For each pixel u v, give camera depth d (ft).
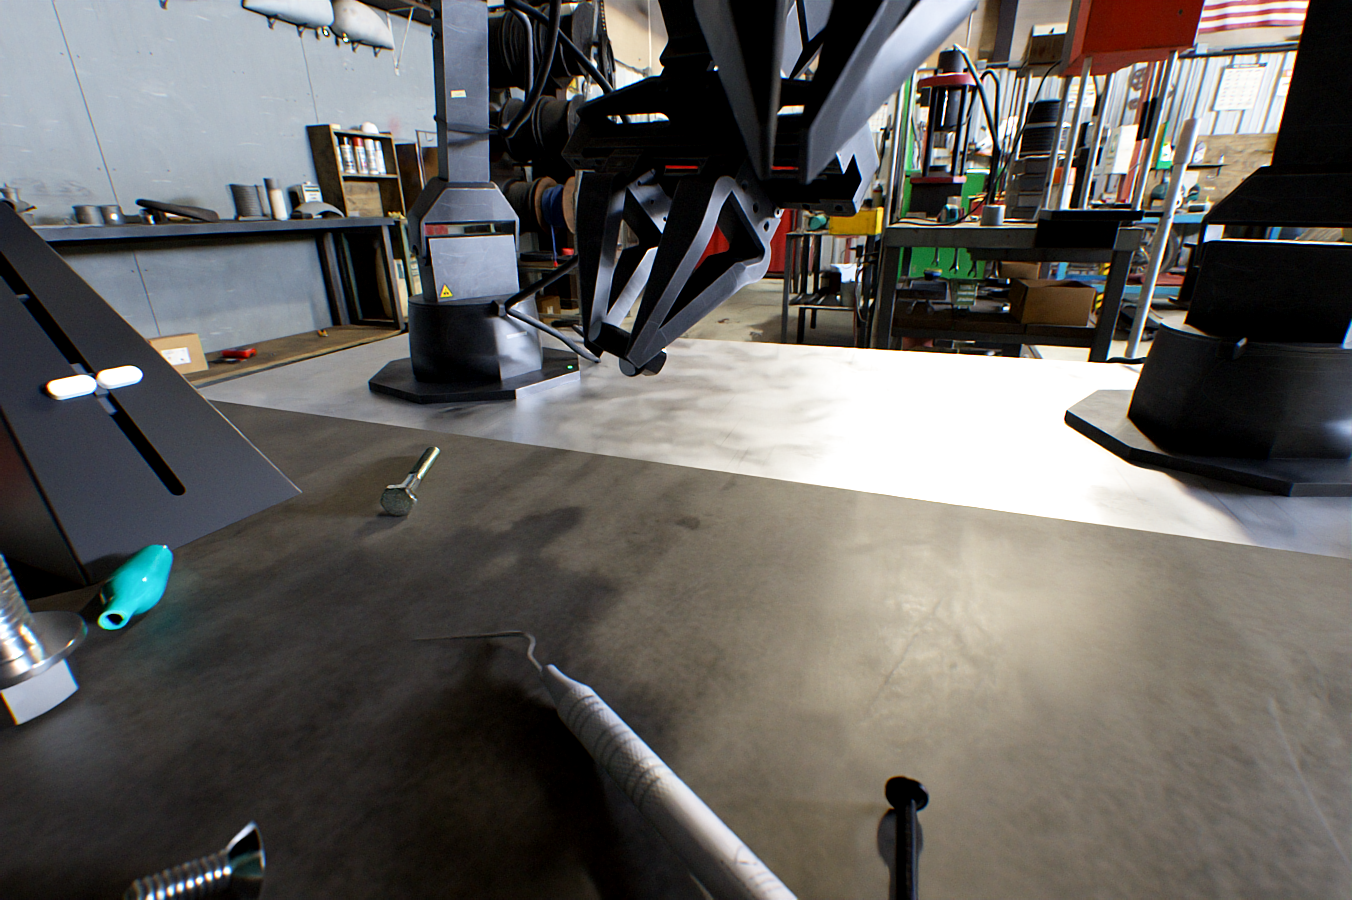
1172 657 0.560
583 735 0.454
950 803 0.427
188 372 9.753
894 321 8.226
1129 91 23.733
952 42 25.528
